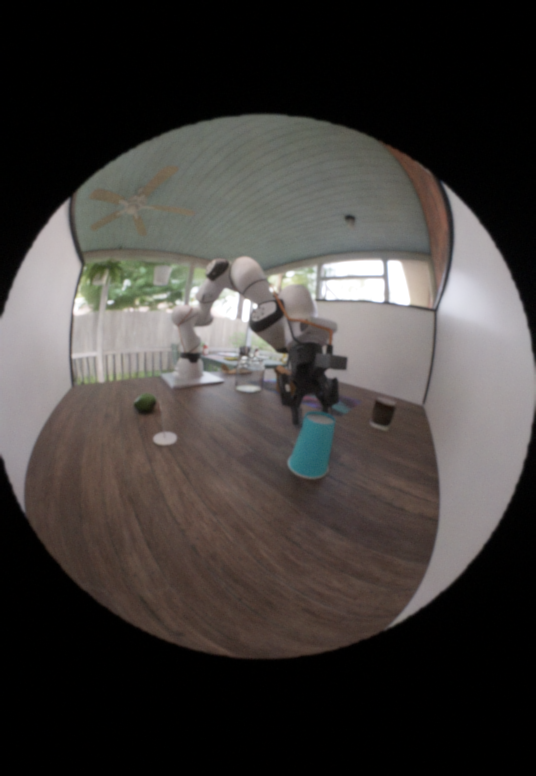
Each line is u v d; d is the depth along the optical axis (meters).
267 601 0.081
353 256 1.733
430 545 0.087
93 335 3.037
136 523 0.148
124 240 1.271
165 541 0.140
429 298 2.092
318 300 1.407
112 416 0.410
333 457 0.379
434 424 0.486
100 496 0.157
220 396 0.732
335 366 0.275
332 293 2.464
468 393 0.209
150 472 0.258
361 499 0.243
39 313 0.136
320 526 0.197
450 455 0.228
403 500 0.216
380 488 0.263
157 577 0.081
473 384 0.184
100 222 0.491
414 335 0.896
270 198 0.982
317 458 0.302
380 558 0.116
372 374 1.179
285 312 0.367
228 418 0.538
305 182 0.683
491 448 0.063
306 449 0.308
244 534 0.181
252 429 0.488
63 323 0.372
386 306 1.012
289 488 0.280
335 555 0.143
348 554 0.140
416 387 0.930
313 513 0.223
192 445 0.373
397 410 0.761
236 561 0.137
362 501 0.238
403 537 0.136
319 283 2.215
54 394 0.323
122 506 0.164
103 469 0.215
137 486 0.216
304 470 0.311
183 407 0.572
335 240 1.570
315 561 0.138
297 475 0.316
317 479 0.305
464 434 0.186
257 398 0.759
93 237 0.787
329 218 1.158
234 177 0.662
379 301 1.032
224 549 0.153
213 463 0.326
